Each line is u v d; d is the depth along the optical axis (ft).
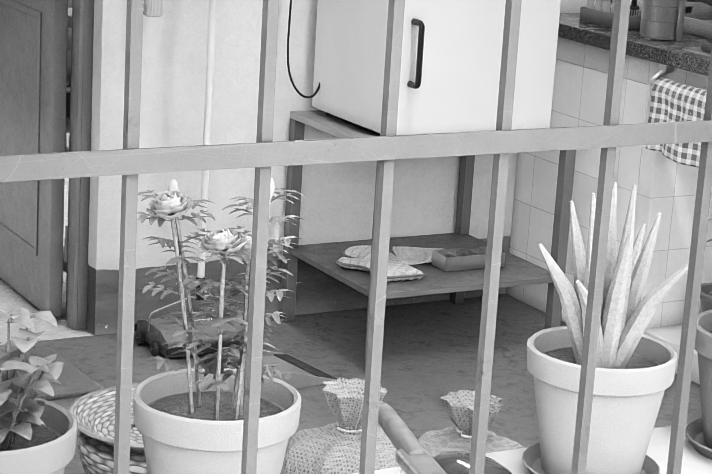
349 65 16.061
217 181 16.635
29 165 4.645
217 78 16.387
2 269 17.803
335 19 16.225
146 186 16.303
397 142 5.161
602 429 6.721
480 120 15.915
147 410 5.944
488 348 5.509
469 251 16.821
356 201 17.403
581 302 6.595
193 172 16.495
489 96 15.900
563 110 17.426
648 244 6.774
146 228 16.403
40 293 16.886
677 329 16.730
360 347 16.519
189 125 16.364
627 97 16.557
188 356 6.066
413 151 5.194
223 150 4.902
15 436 5.774
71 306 16.498
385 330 17.066
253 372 5.131
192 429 5.864
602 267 5.648
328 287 17.482
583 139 5.475
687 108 15.399
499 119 5.349
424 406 15.082
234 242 5.713
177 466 5.956
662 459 7.228
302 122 16.552
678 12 16.378
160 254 16.532
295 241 16.984
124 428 4.975
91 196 16.243
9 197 17.472
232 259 5.979
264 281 5.077
